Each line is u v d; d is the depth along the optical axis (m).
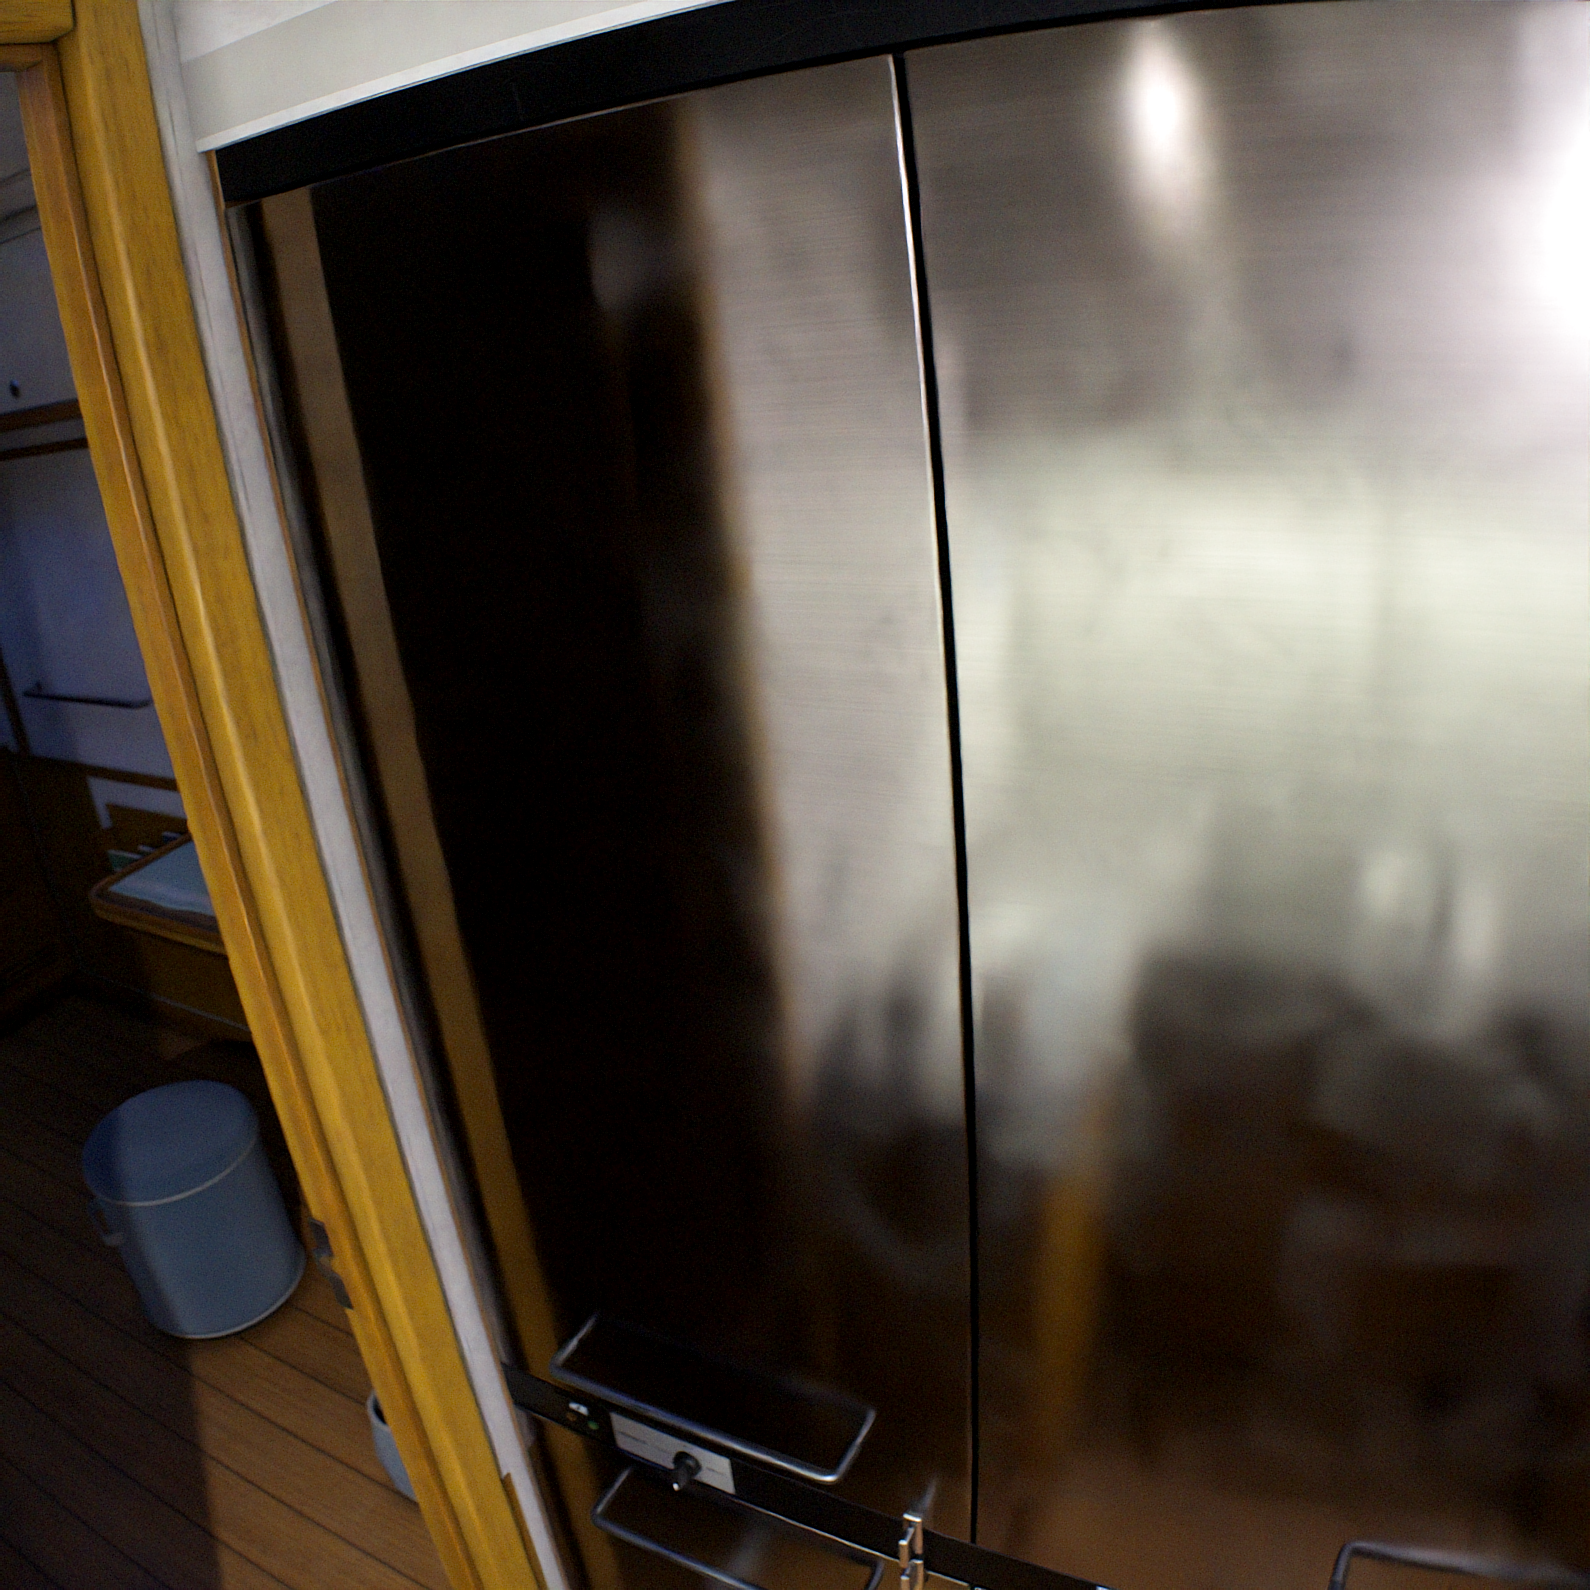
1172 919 0.621
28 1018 3.557
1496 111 0.414
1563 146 0.404
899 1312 0.830
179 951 3.282
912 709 0.657
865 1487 0.926
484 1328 1.134
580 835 0.818
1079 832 0.632
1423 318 0.461
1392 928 0.560
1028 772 0.635
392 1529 1.857
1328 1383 0.667
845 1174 0.808
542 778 0.817
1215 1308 0.692
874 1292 0.836
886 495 0.620
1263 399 0.509
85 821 3.304
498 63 0.643
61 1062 3.308
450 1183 1.058
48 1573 1.786
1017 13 0.502
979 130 0.528
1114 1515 0.798
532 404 0.712
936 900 0.693
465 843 0.880
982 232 0.545
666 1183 0.906
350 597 0.850
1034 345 0.553
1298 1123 0.622
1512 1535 0.629
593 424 0.695
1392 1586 0.692
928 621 0.633
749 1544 1.045
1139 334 0.527
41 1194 2.766
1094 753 0.612
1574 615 0.468
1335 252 0.470
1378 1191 0.609
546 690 0.787
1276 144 0.466
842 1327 0.866
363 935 0.977
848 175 0.567
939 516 0.618
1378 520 0.501
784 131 0.574
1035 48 0.501
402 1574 1.774
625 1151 0.916
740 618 0.692
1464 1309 0.603
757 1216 0.868
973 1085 0.727
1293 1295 0.660
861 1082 0.771
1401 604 0.508
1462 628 0.497
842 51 0.549
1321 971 0.587
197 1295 2.232
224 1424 2.090
